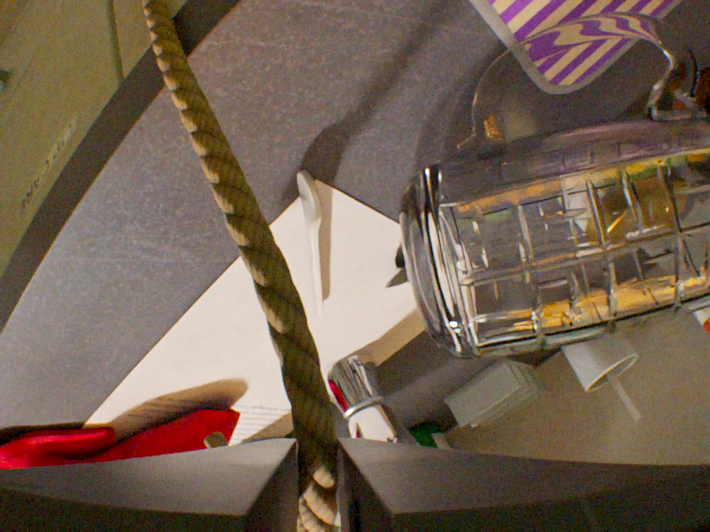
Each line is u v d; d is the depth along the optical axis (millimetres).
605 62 227
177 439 298
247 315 271
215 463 61
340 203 235
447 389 491
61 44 261
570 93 240
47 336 220
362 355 355
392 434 323
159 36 153
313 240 226
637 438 479
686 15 224
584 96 245
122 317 233
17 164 250
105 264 205
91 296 215
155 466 54
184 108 136
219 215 212
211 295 247
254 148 194
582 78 230
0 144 293
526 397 558
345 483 85
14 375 230
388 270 292
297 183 216
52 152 214
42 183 214
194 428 302
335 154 212
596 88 244
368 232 259
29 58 310
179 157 182
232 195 120
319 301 271
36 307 204
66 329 223
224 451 79
